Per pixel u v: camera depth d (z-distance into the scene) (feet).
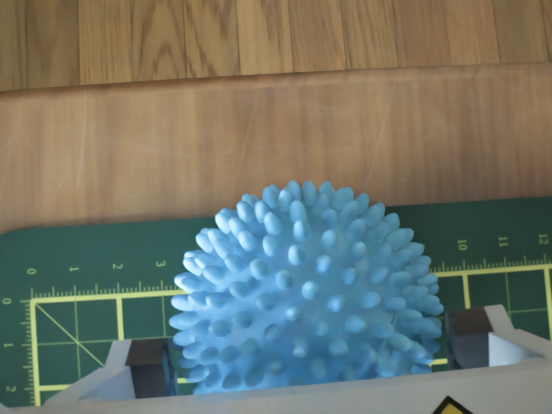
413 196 1.010
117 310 0.968
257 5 3.622
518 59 3.642
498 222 1.000
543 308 0.989
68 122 1.004
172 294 0.973
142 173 1.000
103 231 0.979
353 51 3.613
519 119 1.028
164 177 1.000
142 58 3.570
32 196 0.991
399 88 1.027
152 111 1.010
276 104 1.017
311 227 0.800
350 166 1.012
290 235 0.794
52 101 1.006
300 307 0.758
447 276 0.989
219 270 0.797
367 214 0.825
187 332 0.829
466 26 3.651
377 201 1.007
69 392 0.761
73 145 1.001
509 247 0.997
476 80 1.032
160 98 1.012
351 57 3.610
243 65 3.585
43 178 0.994
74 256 0.974
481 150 1.021
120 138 1.004
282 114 1.016
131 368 0.803
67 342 0.961
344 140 1.015
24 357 0.956
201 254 0.813
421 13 3.650
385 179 1.011
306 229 0.783
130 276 0.974
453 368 0.821
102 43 3.572
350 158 1.013
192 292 0.801
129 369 0.801
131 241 0.979
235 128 1.012
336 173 1.010
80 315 0.965
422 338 0.829
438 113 1.025
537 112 1.031
